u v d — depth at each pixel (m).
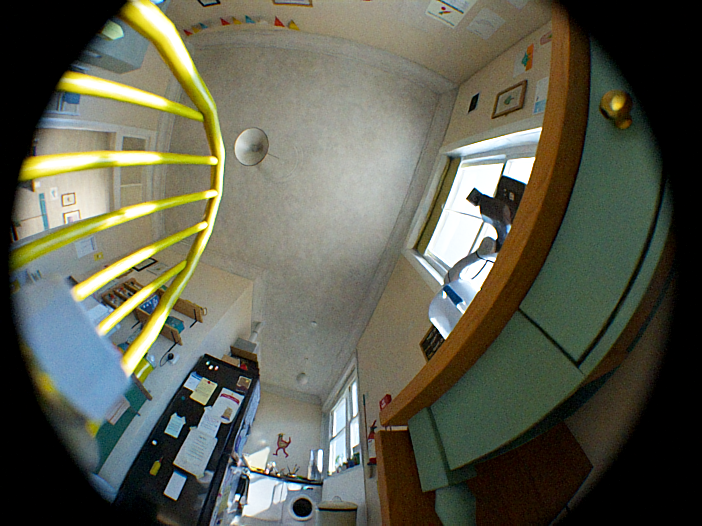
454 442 0.154
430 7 0.607
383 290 2.517
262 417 3.064
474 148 1.239
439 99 1.664
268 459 2.296
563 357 0.087
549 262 0.124
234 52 1.360
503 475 0.154
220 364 1.307
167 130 1.672
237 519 0.945
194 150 1.885
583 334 0.073
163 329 1.114
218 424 0.868
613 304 0.054
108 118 0.775
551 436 0.208
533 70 0.490
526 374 0.116
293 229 2.364
